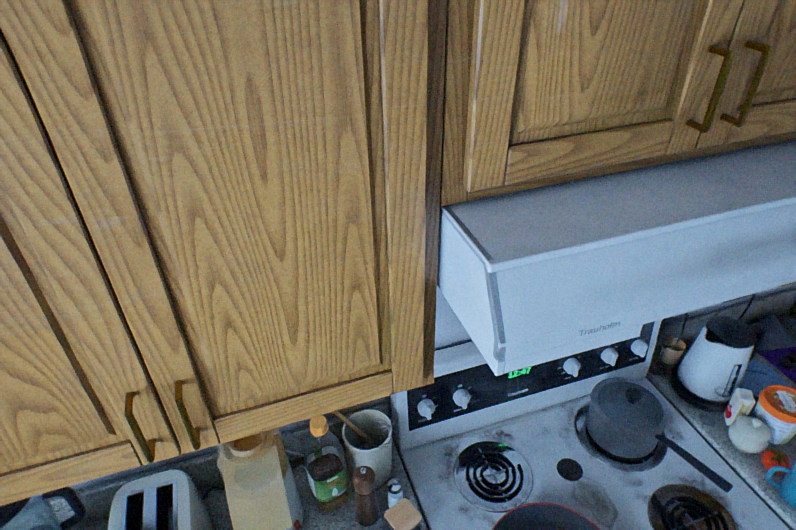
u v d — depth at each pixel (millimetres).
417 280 733
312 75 535
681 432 1409
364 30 532
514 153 667
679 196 721
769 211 717
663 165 797
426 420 1336
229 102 523
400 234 679
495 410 1407
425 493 1279
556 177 739
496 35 573
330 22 513
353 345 765
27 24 436
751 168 786
